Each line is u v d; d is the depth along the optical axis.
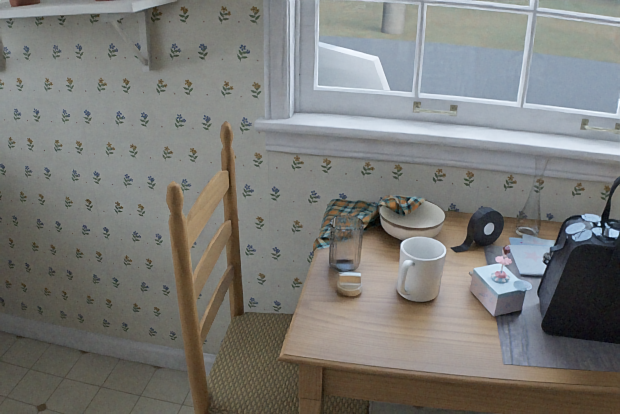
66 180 1.577
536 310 0.955
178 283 0.967
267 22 1.238
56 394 1.689
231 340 1.317
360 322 0.933
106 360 1.858
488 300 0.954
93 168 1.537
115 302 1.763
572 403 0.836
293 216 1.480
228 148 1.199
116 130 1.465
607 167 1.231
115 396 1.703
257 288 1.615
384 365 0.835
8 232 1.727
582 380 0.787
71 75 1.414
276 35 1.253
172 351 1.804
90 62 1.386
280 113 1.342
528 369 0.817
